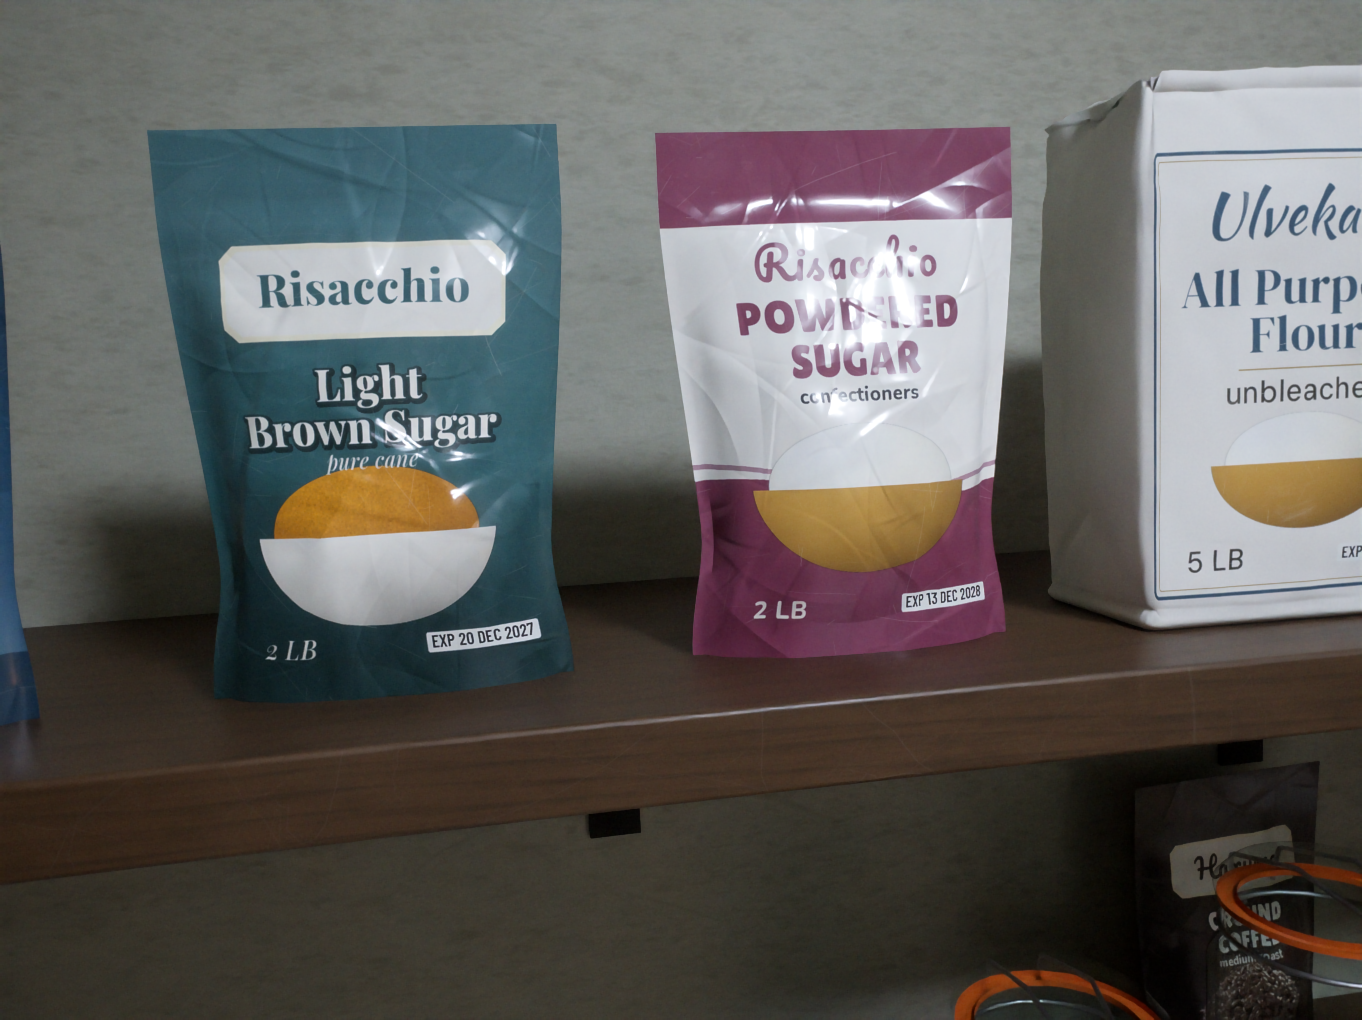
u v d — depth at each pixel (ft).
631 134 2.090
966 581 1.473
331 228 1.312
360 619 1.299
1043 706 1.271
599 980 2.228
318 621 1.294
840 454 1.383
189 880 2.058
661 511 2.166
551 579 1.396
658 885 2.234
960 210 1.467
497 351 1.337
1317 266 1.454
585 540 2.142
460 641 1.326
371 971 2.138
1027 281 2.269
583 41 2.058
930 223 1.455
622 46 2.073
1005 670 1.316
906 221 1.449
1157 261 1.430
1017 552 2.302
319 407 1.285
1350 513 1.500
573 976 2.217
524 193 1.346
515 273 1.344
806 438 1.384
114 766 1.105
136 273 1.949
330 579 1.282
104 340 1.949
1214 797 2.244
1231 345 1.449
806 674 1.341
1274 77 1.442
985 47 2.207
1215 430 1.457
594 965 2.223
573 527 2.136
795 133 1.433
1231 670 1.313
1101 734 1.288
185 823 1.101
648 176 2.103
